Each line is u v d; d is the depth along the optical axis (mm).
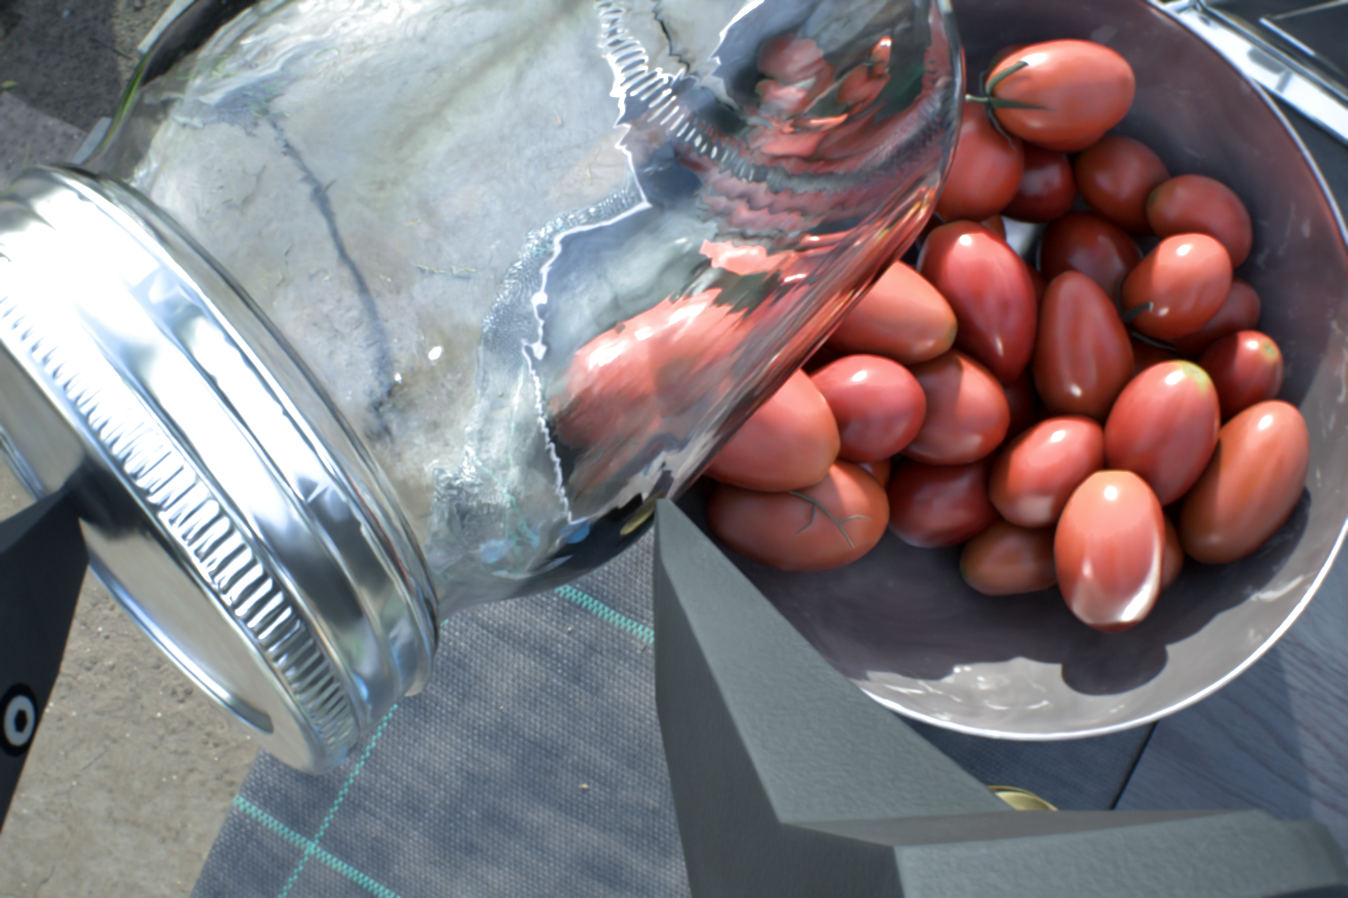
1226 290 414
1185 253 413
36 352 86
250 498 92
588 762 468
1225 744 475
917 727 475
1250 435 398
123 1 1366
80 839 1179
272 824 455
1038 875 50
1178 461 401
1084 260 460
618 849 462
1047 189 464
